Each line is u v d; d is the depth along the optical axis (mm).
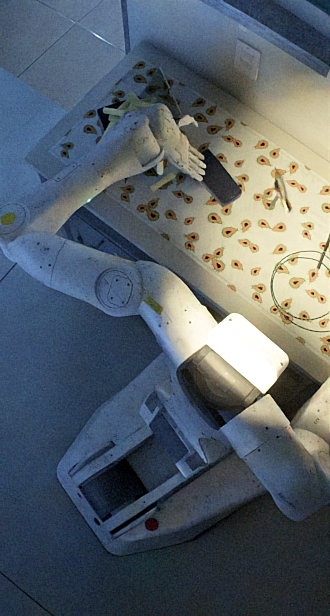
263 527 2312
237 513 2327
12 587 2248
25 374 2467
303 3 1018
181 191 1739
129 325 2519
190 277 1677
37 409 2432
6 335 2508
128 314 1176
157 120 1351
